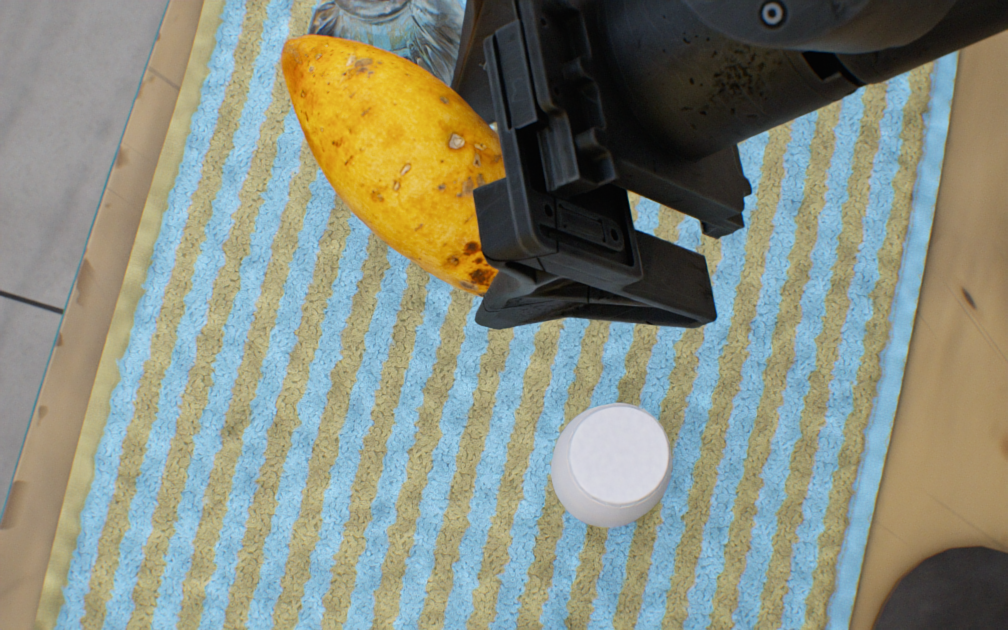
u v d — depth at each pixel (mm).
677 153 466
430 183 521
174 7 744
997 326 717
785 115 453
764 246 720
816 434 707
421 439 709
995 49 737
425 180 521
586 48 449
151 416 712
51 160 1559
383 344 715
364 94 523
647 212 723
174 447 710
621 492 601
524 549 701
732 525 702
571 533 702
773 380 711
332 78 527
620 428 605
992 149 730
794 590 697
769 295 717
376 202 526
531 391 712
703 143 463
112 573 702
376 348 715
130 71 1572
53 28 1580
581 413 644
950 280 721
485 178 528
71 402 717
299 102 535
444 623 697
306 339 716
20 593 705
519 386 712
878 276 717
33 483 712
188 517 705
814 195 723
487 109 566
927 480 708
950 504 706
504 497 705
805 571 698
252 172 728
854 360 712
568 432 631
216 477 708
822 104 451
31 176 1557
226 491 707
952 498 706
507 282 503
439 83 534
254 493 706
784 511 702
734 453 706
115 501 706
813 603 696
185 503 706
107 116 1565
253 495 706
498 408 711
